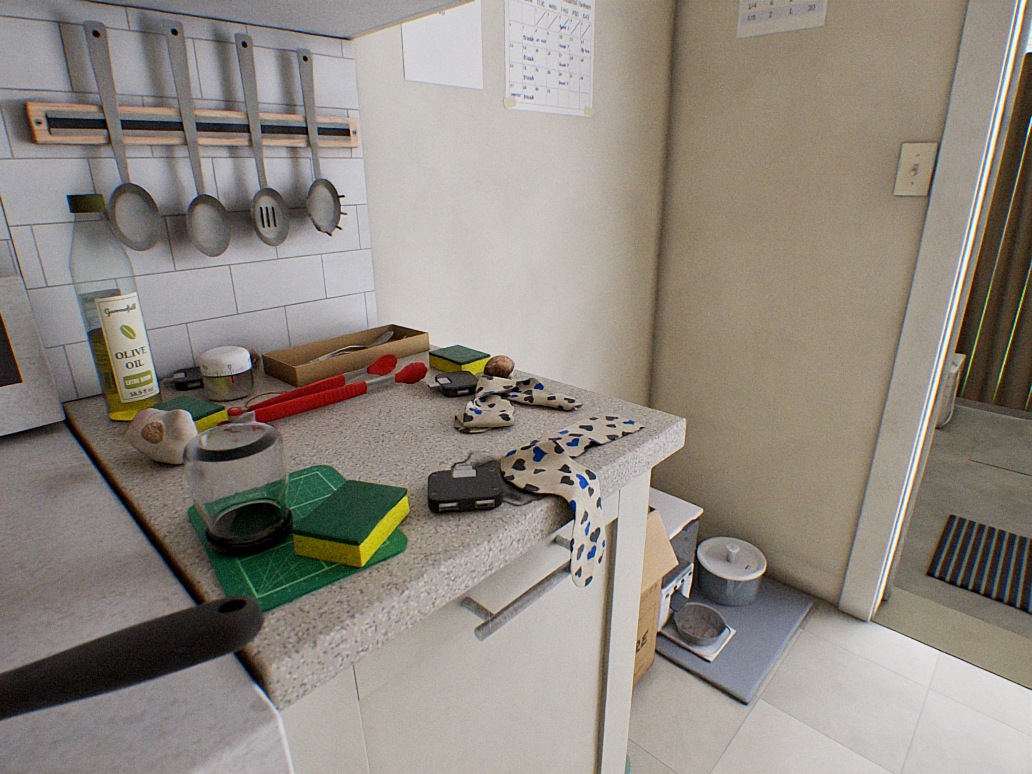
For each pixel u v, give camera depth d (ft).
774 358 5.275
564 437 2.045
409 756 1.699
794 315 5.053
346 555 1.382
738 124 4.959
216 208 2.633
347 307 3.350
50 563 1.446
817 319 4.927
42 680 0.839
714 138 5.133
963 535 6.396
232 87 2.637
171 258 2.622
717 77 4.975
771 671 4.732
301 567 1.385
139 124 2.356
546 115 4.206
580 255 4.881
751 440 5.639
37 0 2.075
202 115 2.524
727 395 5.695
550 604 2.083
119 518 1.644
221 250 2.680
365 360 2.840
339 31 2.821
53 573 1.408
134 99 2.374
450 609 1.639
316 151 2.924
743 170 5.033
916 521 6.746
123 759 0.946
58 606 1.297
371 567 1.398
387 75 3.223
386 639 1.318
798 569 5.635
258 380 2.704
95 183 2.346
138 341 2.202
